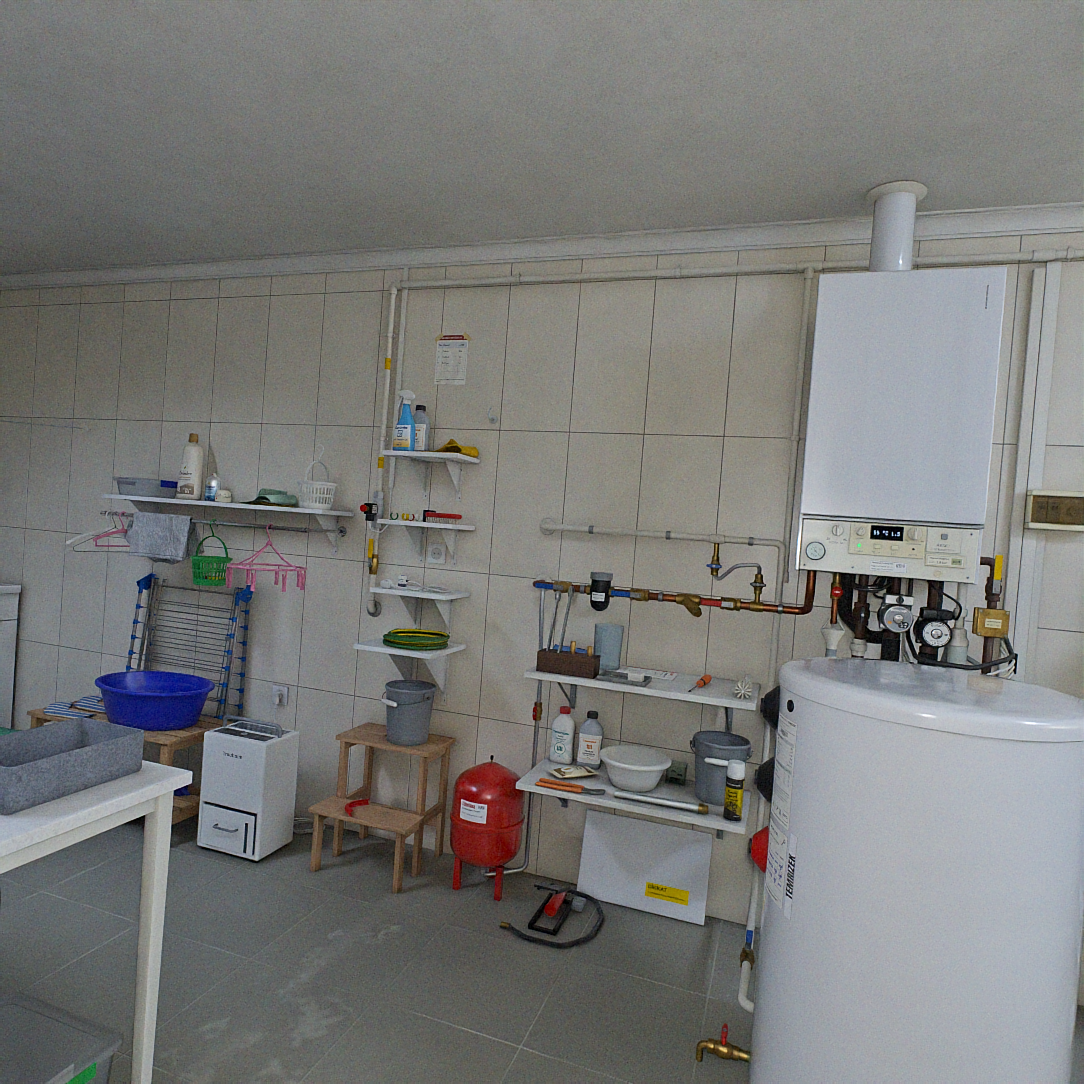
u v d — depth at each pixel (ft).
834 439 7.048
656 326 9.206
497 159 7.570
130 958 7.278
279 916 8.235
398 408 10.379
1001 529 7.947
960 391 6.697
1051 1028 4.190
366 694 10.560
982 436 6.636
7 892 8.306
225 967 7.249
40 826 4.292
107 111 7.204
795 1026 4.683
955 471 6.706
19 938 7.468
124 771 5.150
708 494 8.981
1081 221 7.676
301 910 8.393
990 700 4.479
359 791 10.197
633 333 9.302
